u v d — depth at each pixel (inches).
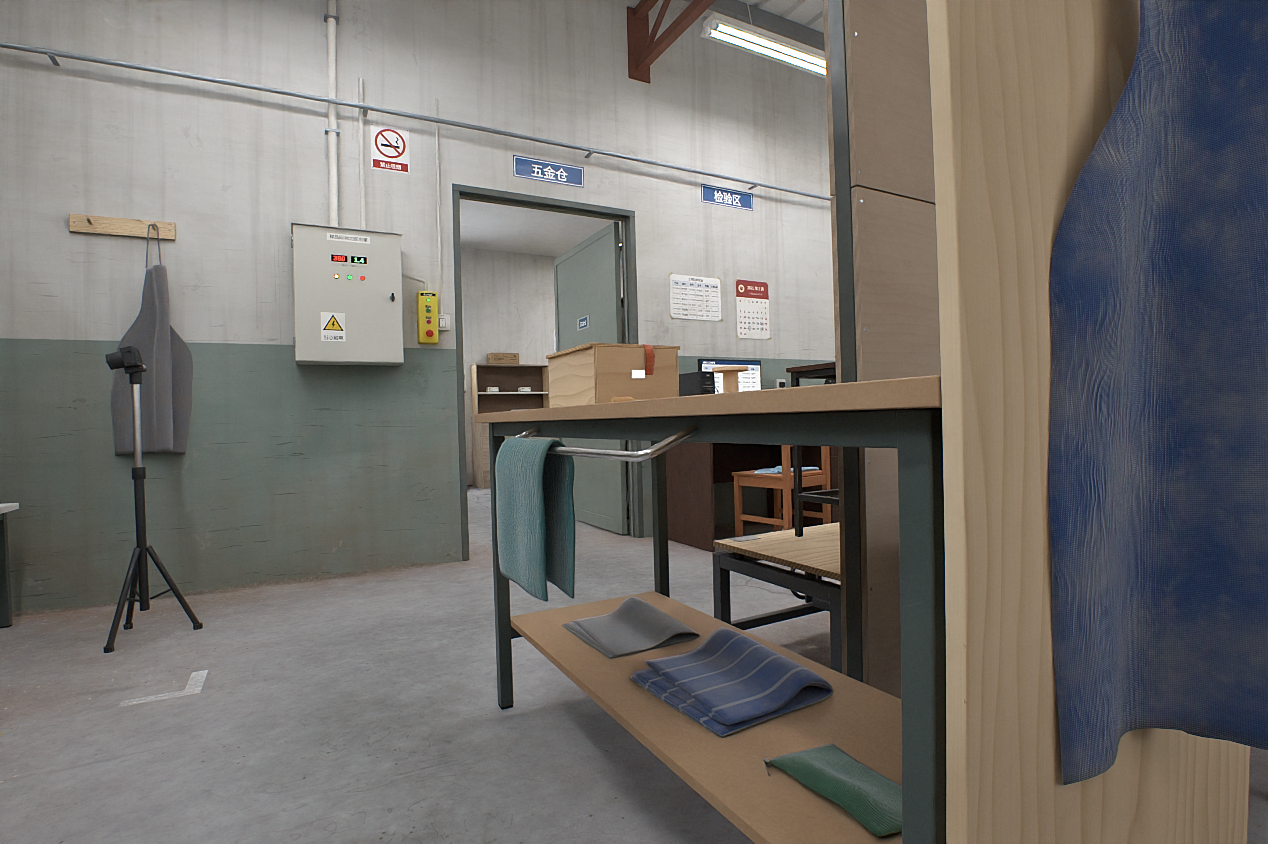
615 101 157.87
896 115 56.78
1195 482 22.27
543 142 145.17
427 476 135.13
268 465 120.52
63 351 105.23
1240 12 21.18
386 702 67.93
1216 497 21.82
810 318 189.57
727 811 33.09
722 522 173.09
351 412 127.87
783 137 185.04
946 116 18.17
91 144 107.04
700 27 170.82
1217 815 27.62
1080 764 20.42
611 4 157.48
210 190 115.94
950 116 18.06
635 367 60.85
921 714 20.84
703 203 170.77
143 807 48.66
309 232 117.65
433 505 135.69
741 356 176.67
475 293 309.84
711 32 137.30
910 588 21.15
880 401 20.63
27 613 102.08
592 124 154.71
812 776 34.06
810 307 189.61
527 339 322.75
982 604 18.51
